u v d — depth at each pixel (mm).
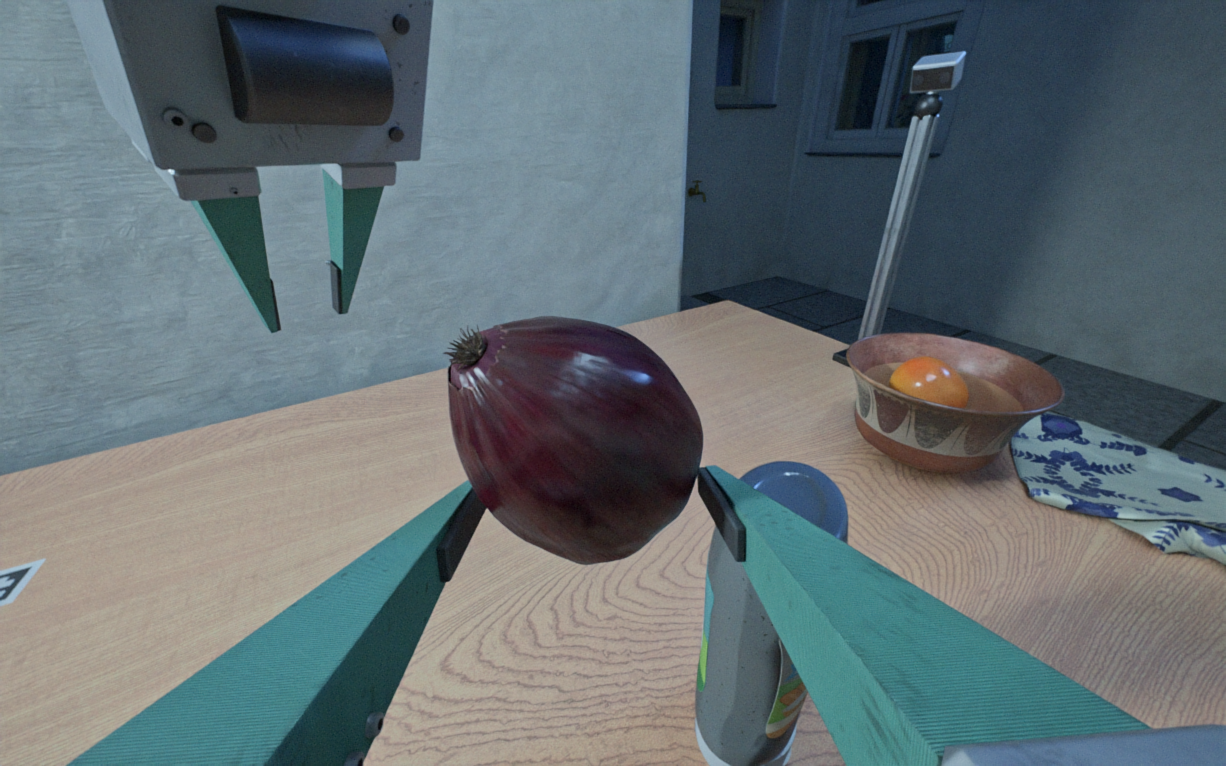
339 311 256
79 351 536
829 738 259
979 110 2324
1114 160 1968
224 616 341
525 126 671
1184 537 354
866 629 53
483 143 654
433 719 275
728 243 3336
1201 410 1831
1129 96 1886
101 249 511
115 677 304
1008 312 2439
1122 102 1906
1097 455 446
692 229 3130
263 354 628
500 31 609
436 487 461
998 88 2237
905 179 550
